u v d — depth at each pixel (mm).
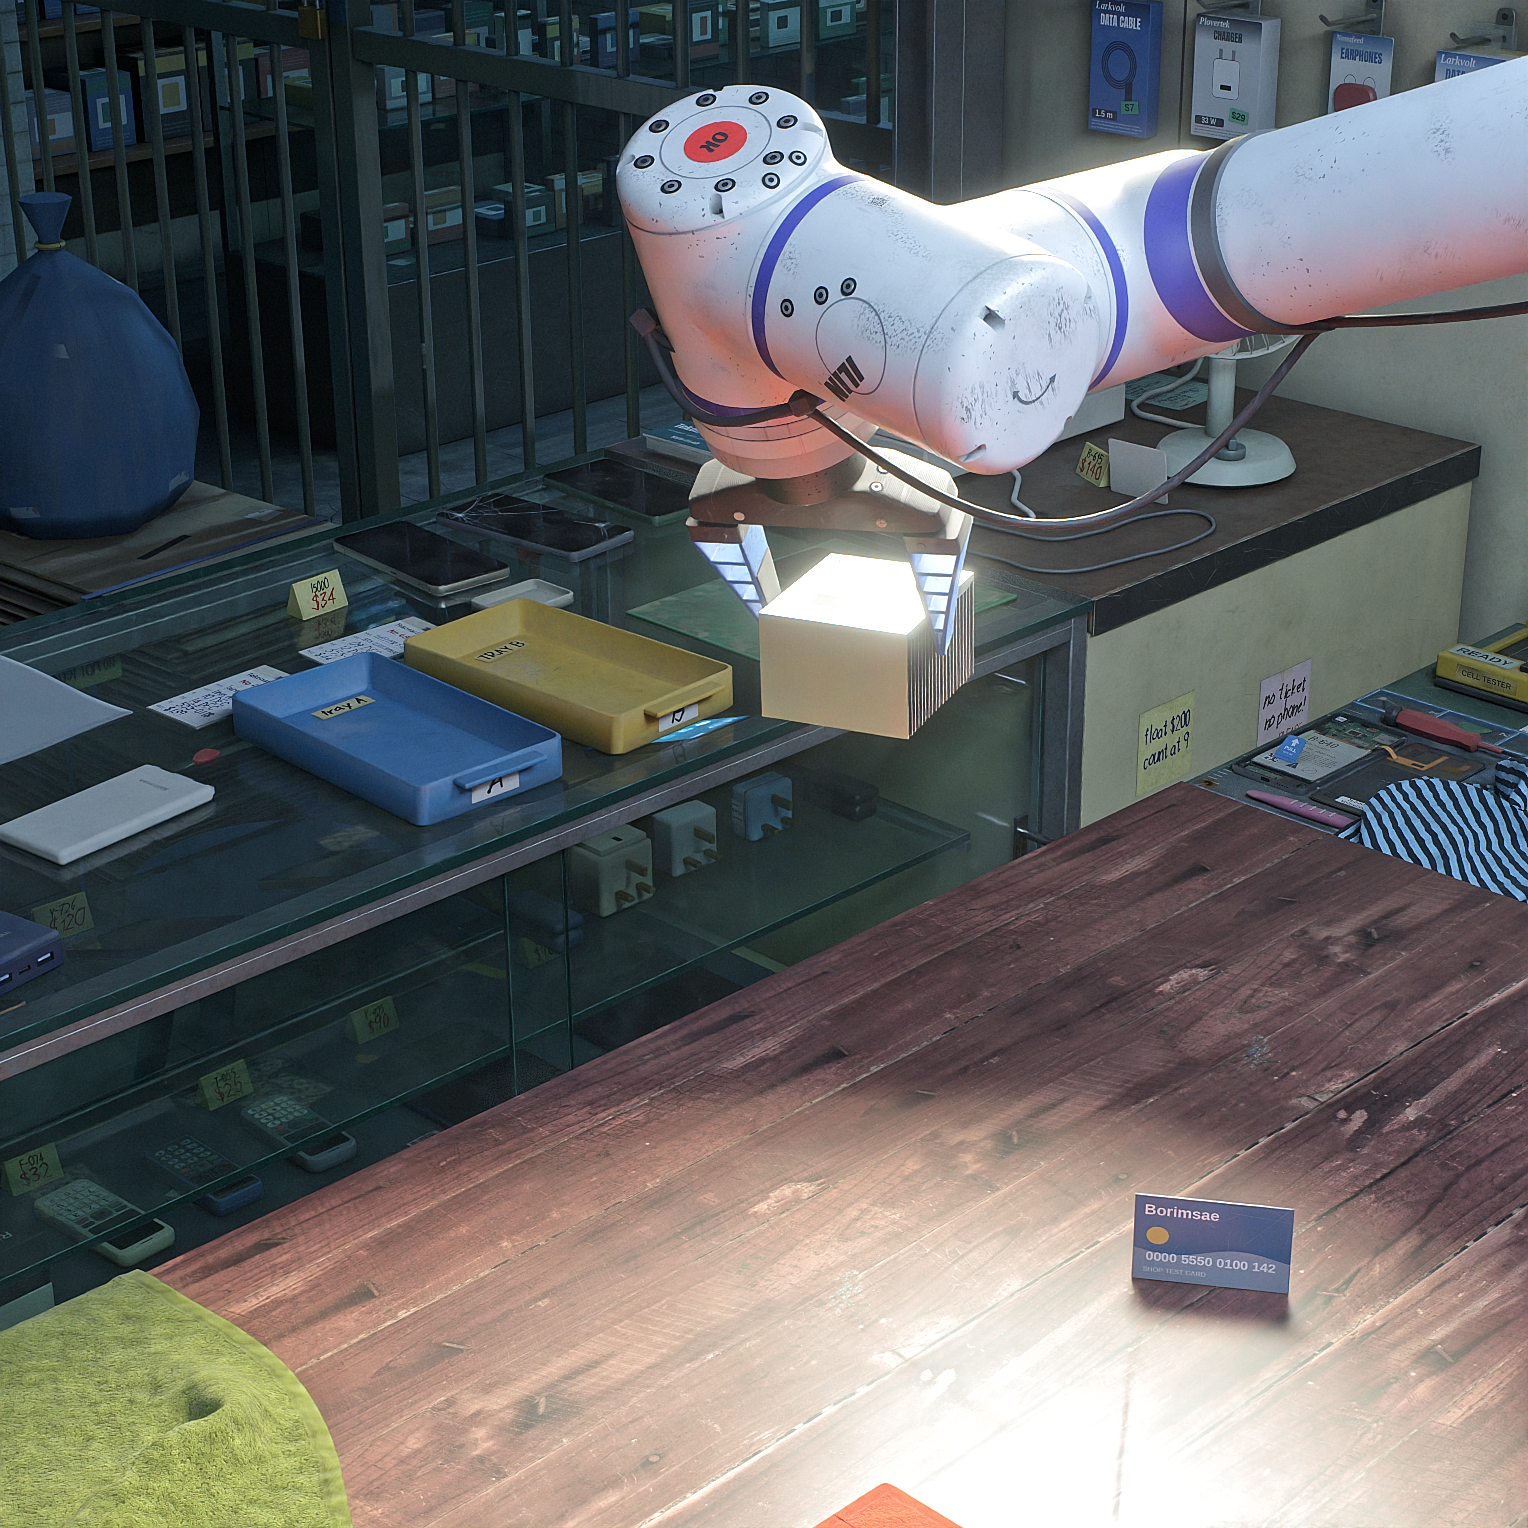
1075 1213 1684
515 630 2265
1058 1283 1619
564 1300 1608
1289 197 1262
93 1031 1748
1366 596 2640
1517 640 2651
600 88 3484
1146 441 2714
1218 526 2495
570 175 3582
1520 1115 1780
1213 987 1933
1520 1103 1793
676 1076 1831
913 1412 1513
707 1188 1712
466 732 2090
